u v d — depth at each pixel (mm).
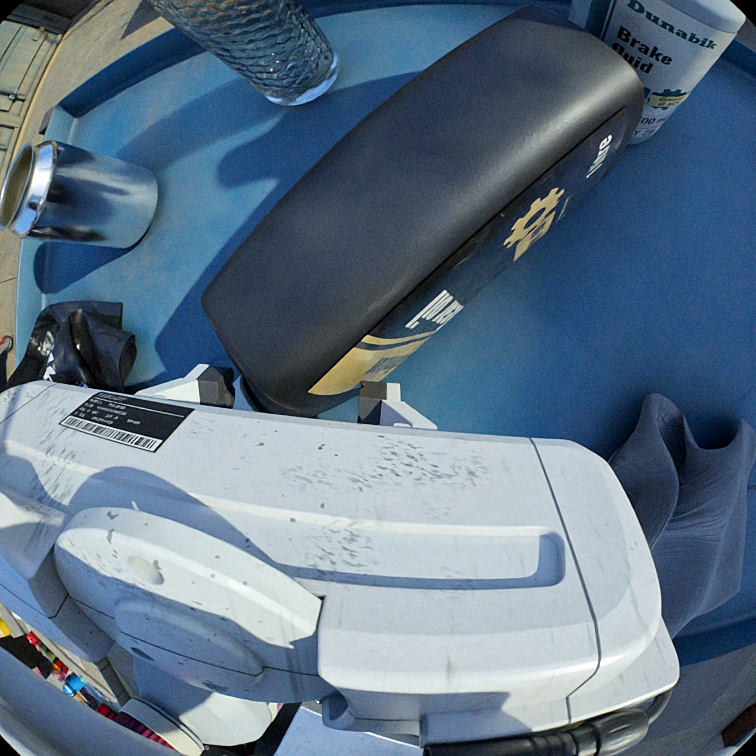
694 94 139
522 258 193
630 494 181
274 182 221
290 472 85
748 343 160
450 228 102
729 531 172
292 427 101
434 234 102
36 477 68
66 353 225
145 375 267
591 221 180
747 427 153
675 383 179
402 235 103
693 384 175
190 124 231
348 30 193
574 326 191
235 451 89
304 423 103
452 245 105
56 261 288
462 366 209
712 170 149
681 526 148
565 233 185
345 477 85
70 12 1265
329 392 133
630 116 90
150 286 255
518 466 93
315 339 114
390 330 121
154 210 236
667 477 153
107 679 1916
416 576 65
